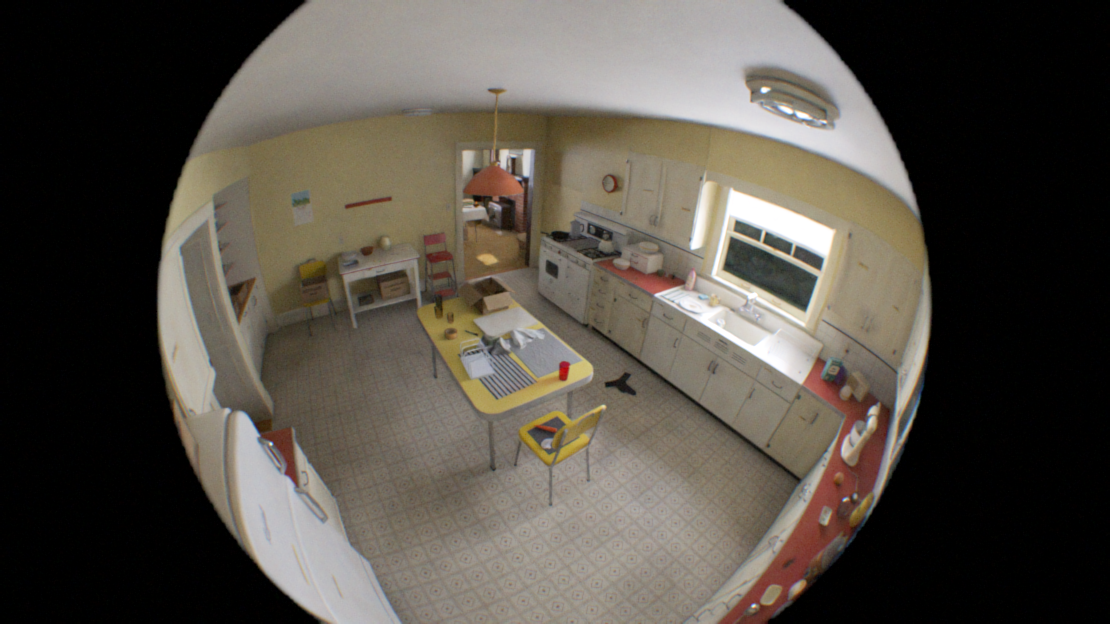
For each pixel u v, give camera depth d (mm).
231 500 422
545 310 4699
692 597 1424
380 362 3457
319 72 739
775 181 2193
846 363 2101
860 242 1641
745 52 496
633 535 1957
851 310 1821
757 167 2294
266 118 1241
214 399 1261
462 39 718
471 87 1735
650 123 3080
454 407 3009
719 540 1820
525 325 2870
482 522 2020
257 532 426
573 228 4566
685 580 1567
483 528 1977
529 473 2442
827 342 2275
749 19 309
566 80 1429
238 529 345
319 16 294
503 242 7130
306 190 3369
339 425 2595
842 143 926
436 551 1758
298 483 1172
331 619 411
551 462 2052
